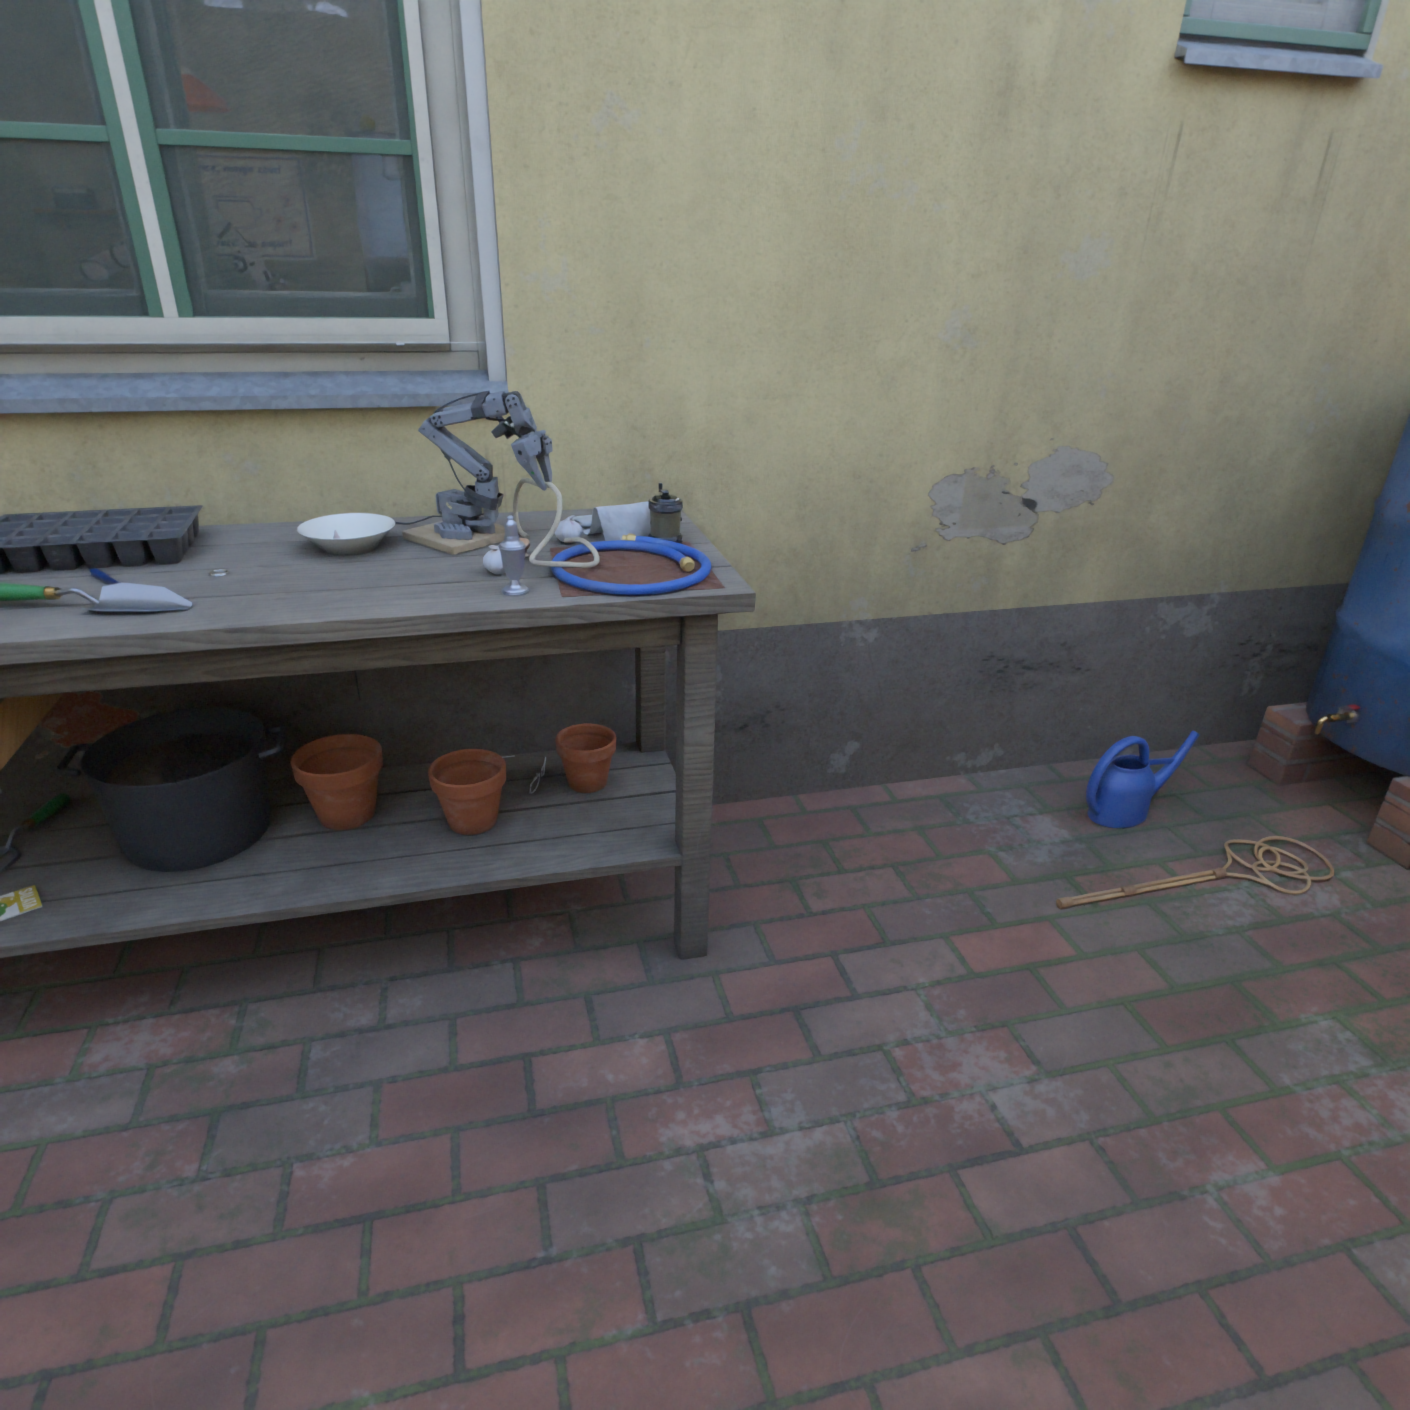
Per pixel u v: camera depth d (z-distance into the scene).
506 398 1.613
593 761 1.944
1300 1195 1.474
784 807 2.454
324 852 1.794
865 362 2.031
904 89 1.810
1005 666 2.491
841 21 1.733
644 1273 1.340
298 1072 1.646
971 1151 1.533
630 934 1.992
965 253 1.980
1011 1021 1.792
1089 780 2.357
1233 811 2.486
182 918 1.610
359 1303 1.293
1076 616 2.480
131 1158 1.486
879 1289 1.327
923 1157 1.520
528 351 1.851
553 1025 1.757
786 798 2.494
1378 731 2.299
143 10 1.516
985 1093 1.638
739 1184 1.469
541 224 1.758
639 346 1.899
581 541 1.682
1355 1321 1.302
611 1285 1.323
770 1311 1.296
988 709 2.546
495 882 1.726
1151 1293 1.330
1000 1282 1.339
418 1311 1.285
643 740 2.154
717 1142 1.537
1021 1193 1.466
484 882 1.721
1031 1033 1.766
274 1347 1.240
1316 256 2.188
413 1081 1.634
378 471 1.881
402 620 1.411
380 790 1.996
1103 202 2.005
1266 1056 1.728
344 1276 1.326
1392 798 2.283
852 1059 1.700
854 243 1.915
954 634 2.408
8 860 1.746
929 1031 1.765
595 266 1.813
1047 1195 1.464
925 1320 1.290
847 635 2.329
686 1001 1.820
